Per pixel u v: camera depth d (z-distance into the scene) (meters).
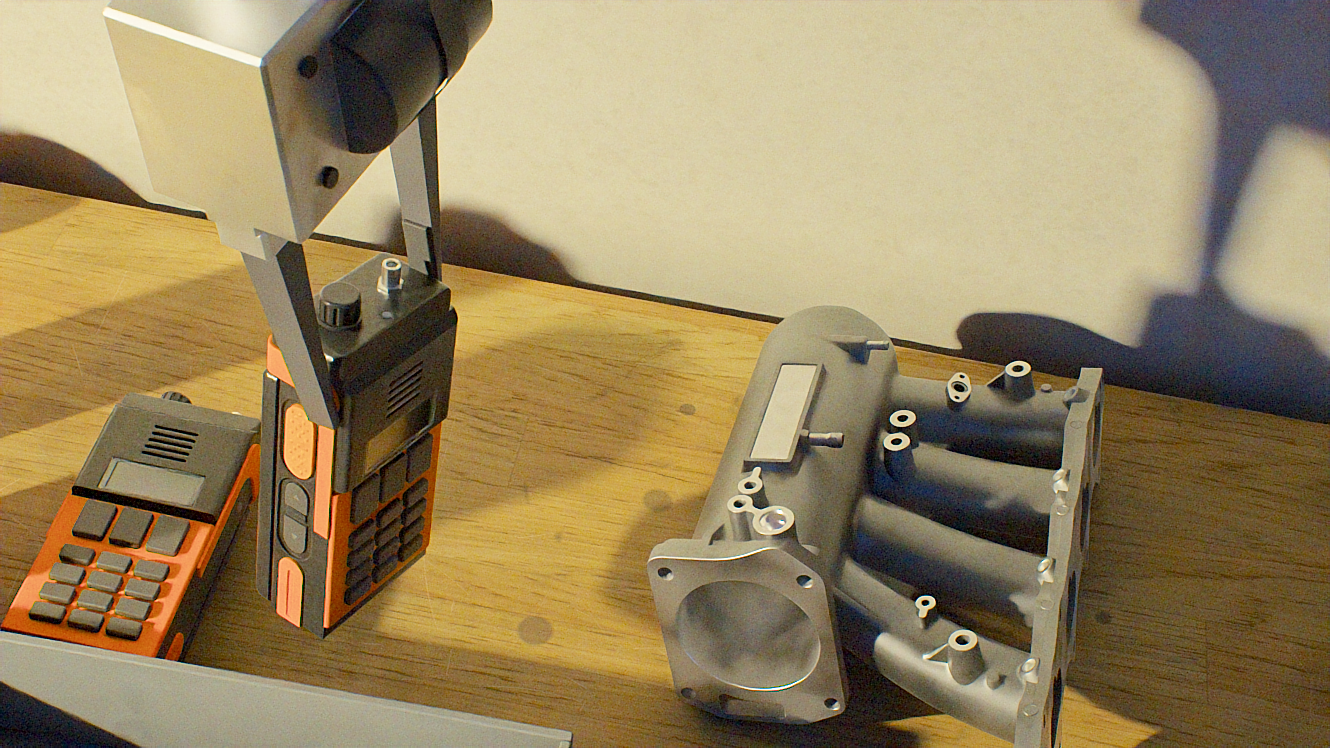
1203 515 0.869
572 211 0.925
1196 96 0.823
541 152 0.903
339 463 0.665
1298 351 0.909
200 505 0.774
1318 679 0.813
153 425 0.798
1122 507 0.868
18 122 0.946
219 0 0.522
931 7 0.814
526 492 0.846
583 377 0.894
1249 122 0.827
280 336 0.617
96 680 0.711
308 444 0.669
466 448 0.860
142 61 0.527
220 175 0.547
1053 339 0.929
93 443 0.844
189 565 0.759
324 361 0.629
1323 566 0.855
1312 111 0.819
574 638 0.796
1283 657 0.819
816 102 0.857
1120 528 0.860
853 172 0.881
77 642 0.733
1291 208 0.854
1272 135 0.830
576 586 0.814
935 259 0.907
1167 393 0.941
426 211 0.663
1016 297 0.915
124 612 0.740
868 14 0.822
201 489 0.779
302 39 0.519
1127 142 0.845
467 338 0.905
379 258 0.686
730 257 0.928
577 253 0.943
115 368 0.875
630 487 0.852
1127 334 0.919
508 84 0.879
